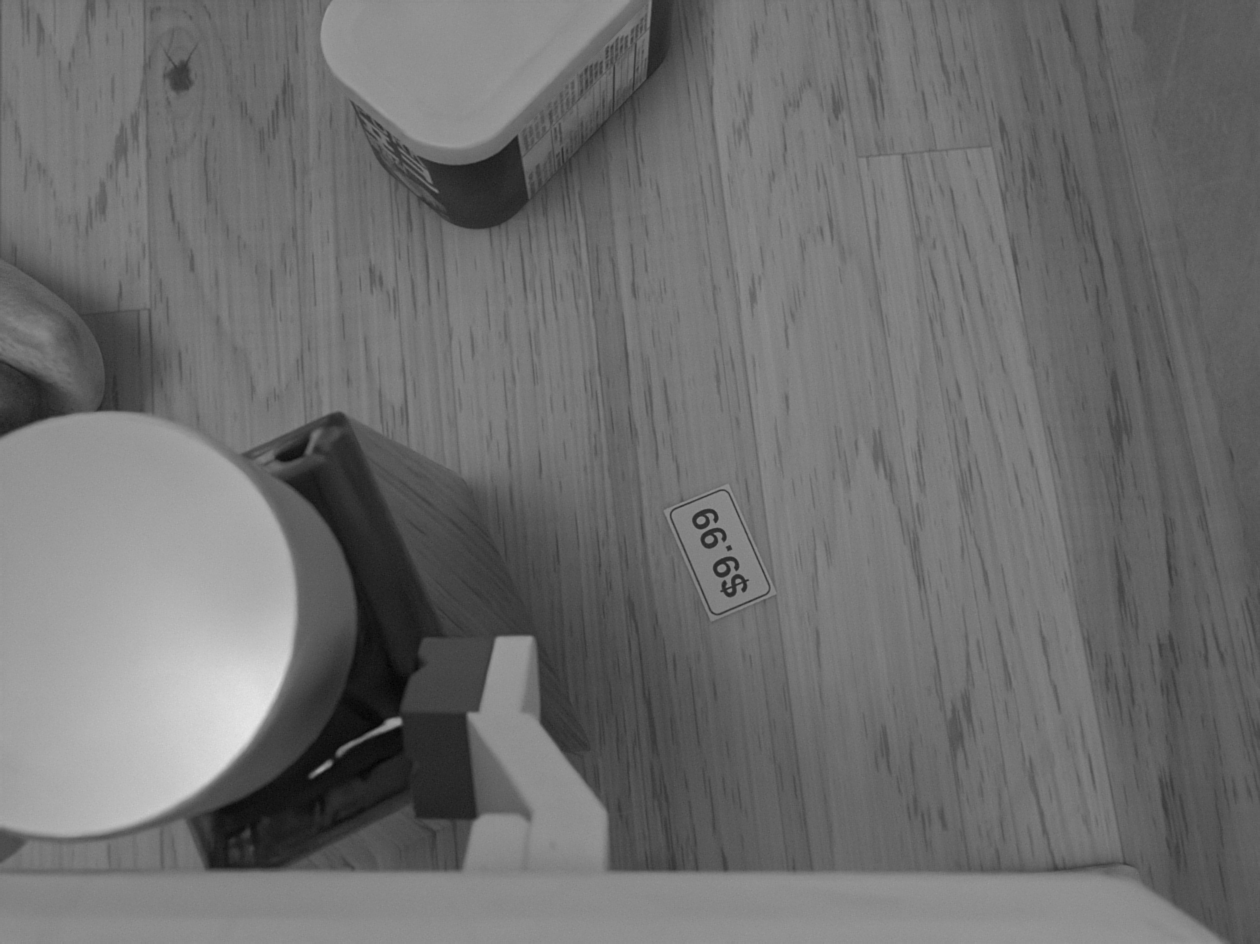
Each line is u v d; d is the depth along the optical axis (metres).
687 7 0.314
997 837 0.271
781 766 0.273
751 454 0.288
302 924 0.089
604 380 0.291
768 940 0.088
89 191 0.295
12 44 0.303
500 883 0.094
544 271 0.296
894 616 0.281
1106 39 0.317
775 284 0.298
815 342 0.295
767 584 0.281
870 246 0.301
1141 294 0.302
